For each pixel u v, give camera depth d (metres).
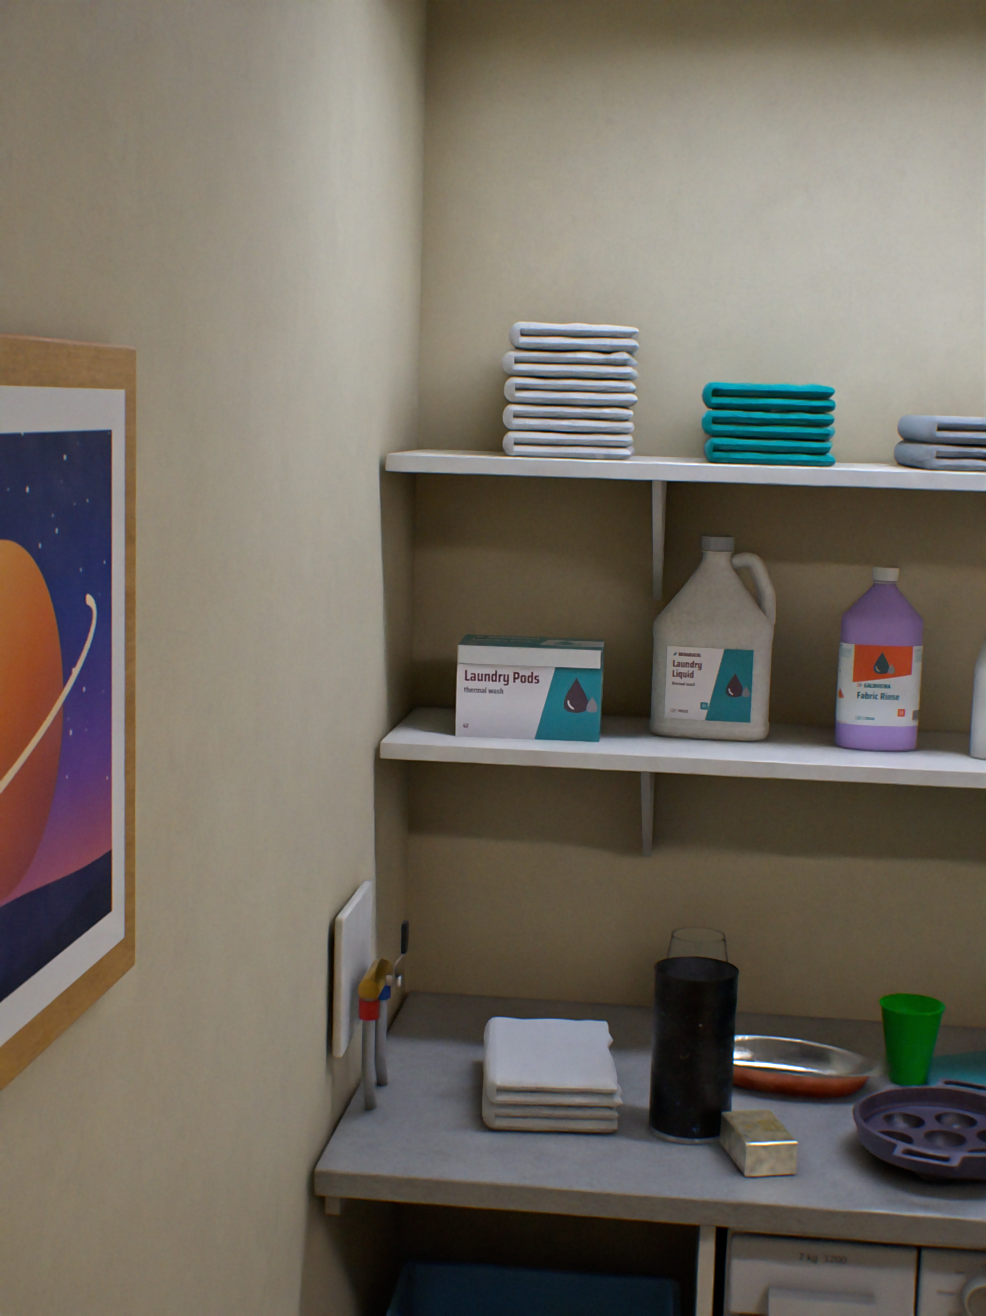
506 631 2.703
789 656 2.661
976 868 2.671
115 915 1.335
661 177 2.592
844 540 2.630
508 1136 2.244
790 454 2.355
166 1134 1.560
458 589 2.703
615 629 2.684
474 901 2.763
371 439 2.331
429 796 2.749
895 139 2.549
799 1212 2.075
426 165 2.626
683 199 2.592
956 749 2.506
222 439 1.637
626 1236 2.807
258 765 1.821
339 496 2.151
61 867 1.218
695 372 2.622
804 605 2.649
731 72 2.562
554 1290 2.655
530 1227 2.822
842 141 2.558
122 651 1.324
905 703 2.465
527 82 2.595
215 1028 1.703
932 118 2.540
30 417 1.128
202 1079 1.666
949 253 2.561
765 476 2.335
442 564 2.700
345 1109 2.359
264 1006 1.892
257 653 1.797
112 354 1.274
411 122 2.515
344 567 2.198
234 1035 1.775
